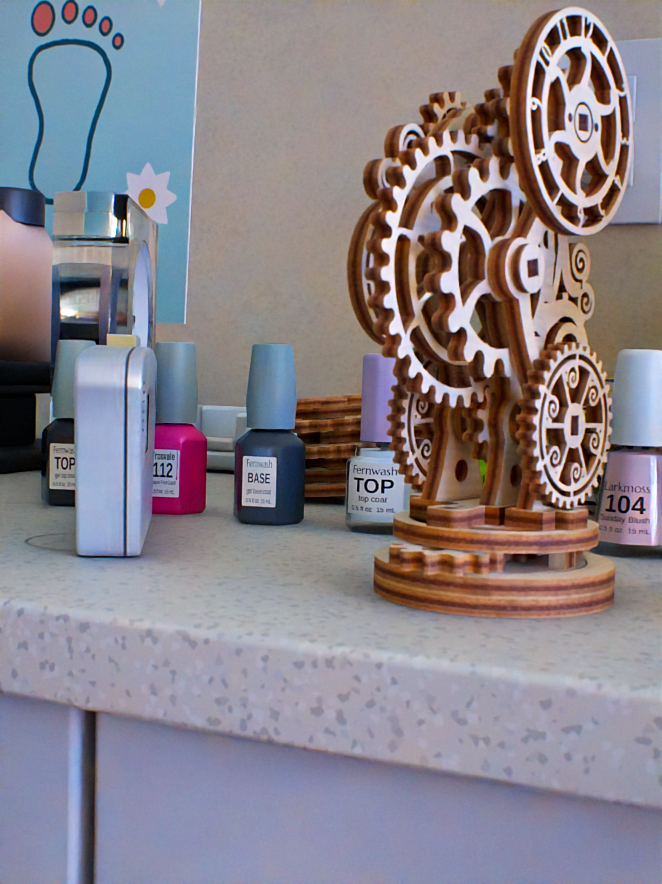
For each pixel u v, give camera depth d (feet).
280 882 1.086
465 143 1.101
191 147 2.873
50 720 1.191
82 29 2.997
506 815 0.991
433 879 1.021
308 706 0.955
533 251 1.065
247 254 2.824
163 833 1.138
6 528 1.542
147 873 1.148
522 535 1.083
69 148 3.027
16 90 3.093
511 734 0.884
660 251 2.418
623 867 0.950
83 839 1.199
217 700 0.991
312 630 0.998
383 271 1.016
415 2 2.620
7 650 1.085
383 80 2.660
